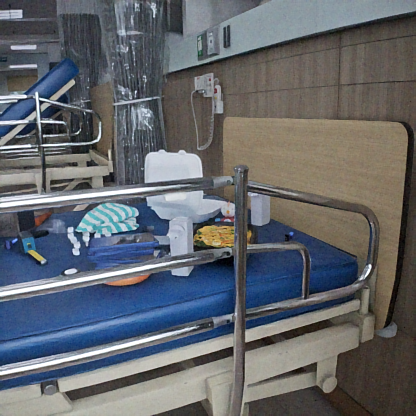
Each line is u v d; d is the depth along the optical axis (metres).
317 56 1.356
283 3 1.426
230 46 1.820
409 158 0.944
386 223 1.013
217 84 2.035
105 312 0.781
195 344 0.866
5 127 2.337
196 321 0.781
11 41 8.043
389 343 1.201
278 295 0.914
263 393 1.046
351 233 1.133
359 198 1.090
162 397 0.856
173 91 2.706
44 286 0.641
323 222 1.239
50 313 0.779
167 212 1.359
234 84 1.913
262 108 1.710
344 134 1.116
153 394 0.846
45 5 5.865
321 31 1.266
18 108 2.344
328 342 1.023
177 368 1.746
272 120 1.435
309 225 1.304
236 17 1.744
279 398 1.542
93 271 0.677
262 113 1.714
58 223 1.396
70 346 0.741
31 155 4.558
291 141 1.345
